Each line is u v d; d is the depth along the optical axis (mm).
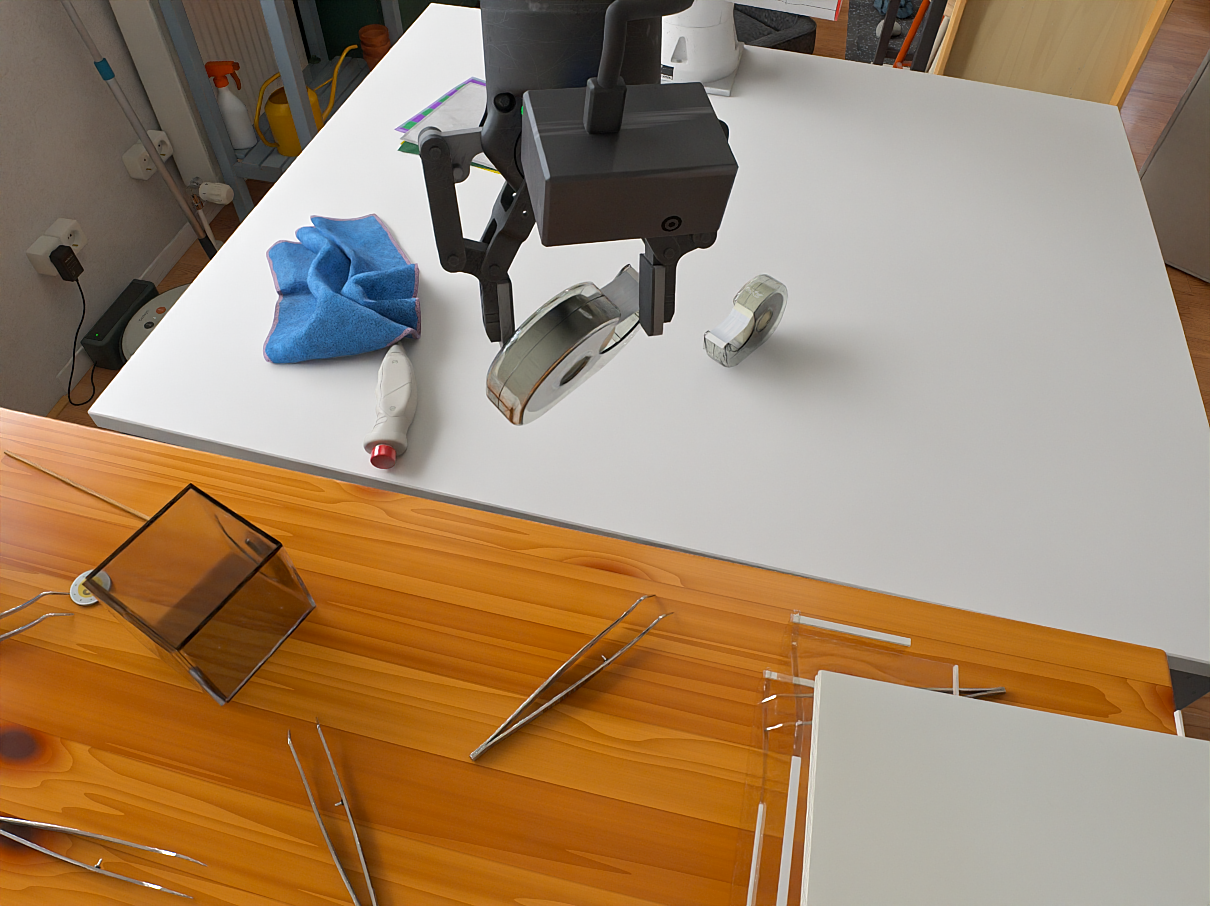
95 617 505
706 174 272
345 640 501
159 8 1748
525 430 761
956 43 1666
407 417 743
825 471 739
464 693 482
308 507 559
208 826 433
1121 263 932
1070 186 1023
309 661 492
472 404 779
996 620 517
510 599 521
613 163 267
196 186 2038
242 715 471
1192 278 2216
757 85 1152
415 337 816
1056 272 918
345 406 774
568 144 269
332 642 500
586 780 453
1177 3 3344
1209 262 2152
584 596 523
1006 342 846
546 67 313
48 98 1654
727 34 1112
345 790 447
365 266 859
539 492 719
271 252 897
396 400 746
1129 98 2816
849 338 844
